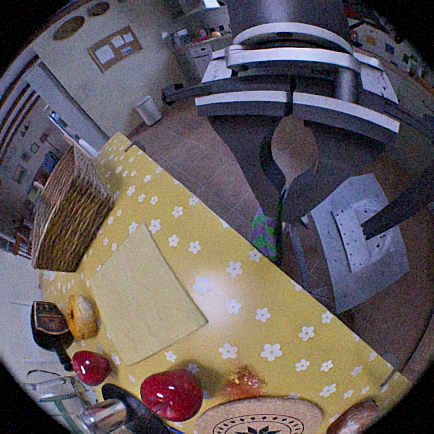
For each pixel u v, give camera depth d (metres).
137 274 0.214
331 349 0.106
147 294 0.197
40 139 1.997
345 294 0.315
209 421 0.078
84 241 0.264
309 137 1.131
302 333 0.129
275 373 0.114
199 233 0.218
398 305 0.407
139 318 0.184
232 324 0.158
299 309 0.144
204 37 1.117
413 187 0.130
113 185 0.339
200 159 1.341
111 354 0.166
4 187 1.420
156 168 0.306
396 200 0.193
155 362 0.151
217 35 1.051
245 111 0.051
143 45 1.076
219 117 0.067
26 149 1.787
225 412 0.086
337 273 0.350
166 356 0.154
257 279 0.173
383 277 0.277
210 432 0.063
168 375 0.104
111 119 1.636
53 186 0.350
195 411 0.068
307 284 0.629
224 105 0.054
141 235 0.241
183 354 0.152
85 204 0.231
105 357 0.160
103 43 0.680
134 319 0.185
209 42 1.001
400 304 0.400
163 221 0.244
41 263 0.167
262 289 0.167
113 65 1.053
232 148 0.077
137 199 0.285
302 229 0.870
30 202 2.609
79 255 0.264
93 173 0.311
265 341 0.138
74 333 0.151
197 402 0.079
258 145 0.068
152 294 0.195
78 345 0.183
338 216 0.403
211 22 0.982
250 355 0.134
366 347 0.083
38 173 1.405
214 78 0.061
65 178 0.381
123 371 0.147
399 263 0.261
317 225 0.425
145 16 0.649
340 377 0.077
